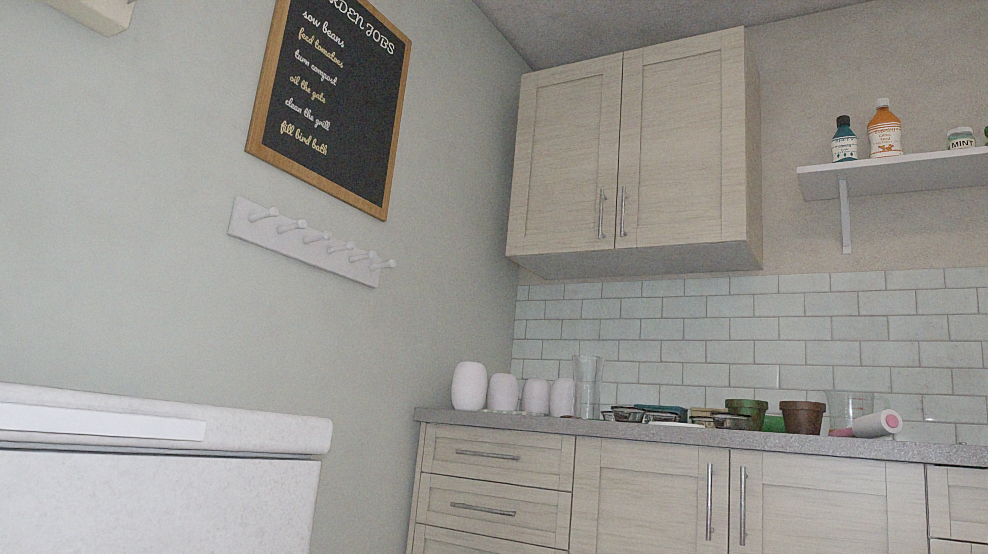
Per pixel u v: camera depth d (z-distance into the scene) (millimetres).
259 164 1498
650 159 2073
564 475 1680
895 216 1960
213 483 805
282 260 1546
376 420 1813
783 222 2126
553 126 2298
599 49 2594
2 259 1034
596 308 2377
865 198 2017
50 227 1100
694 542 1488
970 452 1233
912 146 1985
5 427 577
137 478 720
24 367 1055
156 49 1284
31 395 628
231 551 822
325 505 1629
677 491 1536
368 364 1795
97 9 1110
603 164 2147
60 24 1125
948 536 1247
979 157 1698
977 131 1904
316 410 1619
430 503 1869
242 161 1457
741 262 2060
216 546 803
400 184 1955
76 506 662
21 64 1068
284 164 1541
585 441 1675
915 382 1818
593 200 2140
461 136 2266
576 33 2506
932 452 1264
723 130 1965
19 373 1048
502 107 2536
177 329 1300
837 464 1377
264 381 1483
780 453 1440
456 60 2259
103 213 1180
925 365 1815
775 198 2159
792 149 2172
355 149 1760
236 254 1433
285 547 898
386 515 1830
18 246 1055
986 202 1847
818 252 2047
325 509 1628
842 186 1921
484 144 2402
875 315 1914
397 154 1949
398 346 1913
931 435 1766
